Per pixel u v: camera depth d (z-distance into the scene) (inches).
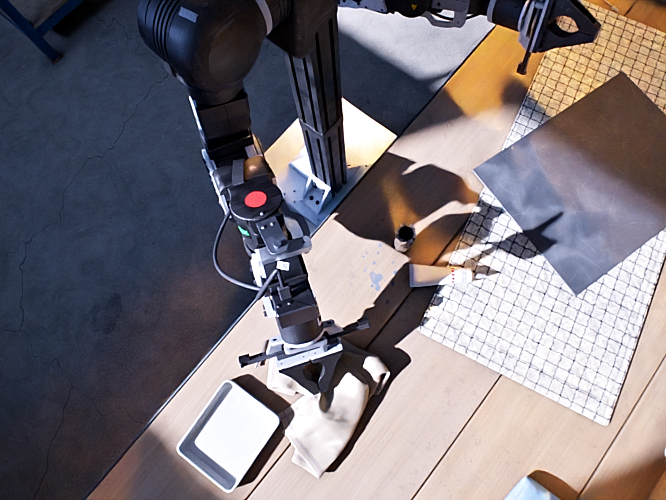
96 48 74.51
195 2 16.01
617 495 22.97
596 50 30.44
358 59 71.91
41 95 72.29
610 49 30.43
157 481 23.97
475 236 27.02
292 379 24.83
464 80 30.30
